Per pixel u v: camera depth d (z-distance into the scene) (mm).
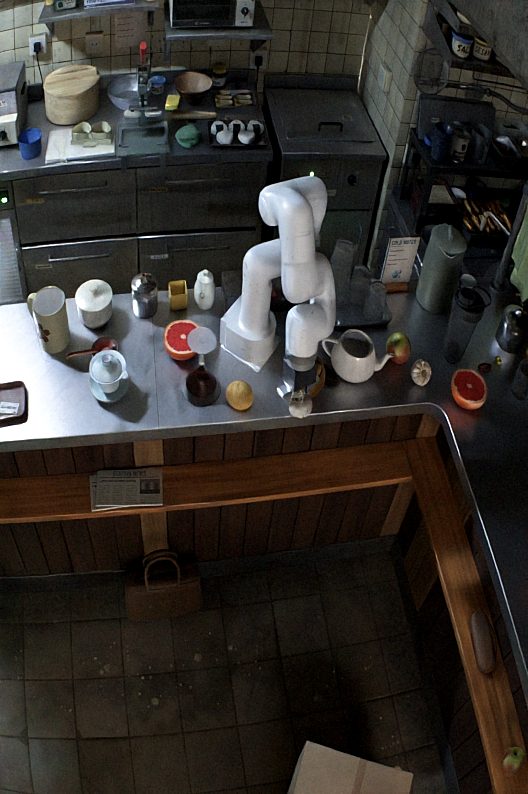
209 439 1911
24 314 1790
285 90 3042
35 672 2127
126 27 2729
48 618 2259
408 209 2872
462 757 1933
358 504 2318
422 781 2062
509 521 1580
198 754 2054
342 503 2291
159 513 2112
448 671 2067
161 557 2104
